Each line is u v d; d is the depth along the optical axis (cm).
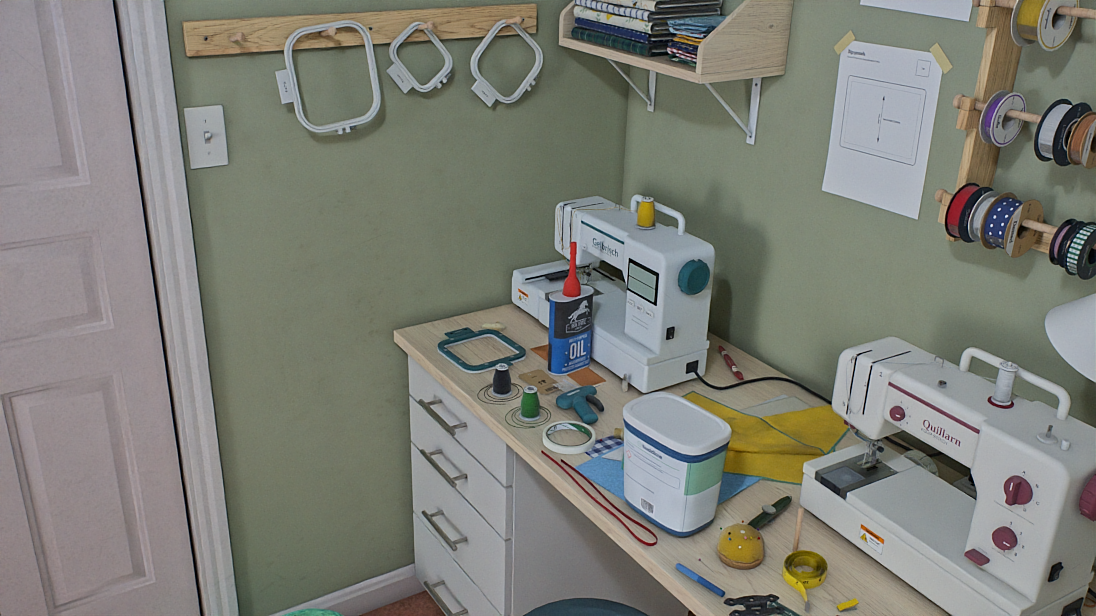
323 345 213.4
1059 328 121.4
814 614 138.4
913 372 143.1
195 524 211.8
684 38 190.7
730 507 161.2
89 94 174.0
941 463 175.1
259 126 189.1
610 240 199.2
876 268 181.7
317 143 196.6
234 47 180.0
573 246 194.0
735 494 164.6
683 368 196.9
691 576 144.2
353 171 202.9
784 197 197.8
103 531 204.5
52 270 181.2
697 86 213.2
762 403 193.2
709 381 201.0
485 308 233.4
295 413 215.5
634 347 194.5
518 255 233.2
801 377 203.7
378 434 229.5
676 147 223.0
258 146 190.4
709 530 155.4
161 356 197.8
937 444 138.6
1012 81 151.6
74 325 187.3
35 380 186.2
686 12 196.4
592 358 209.1
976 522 133.8
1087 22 141.2
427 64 203.5
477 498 204.8
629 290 194.4
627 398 193.6
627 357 195.8
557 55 219.7
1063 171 148.4
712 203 216.4
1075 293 150.5
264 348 206.1
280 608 231.8
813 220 192.5
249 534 220.0
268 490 218.7
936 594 139.0
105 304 188.6
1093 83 142.1
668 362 194.0
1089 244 136.6
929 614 139.1
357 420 224.9
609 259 200.8
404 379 228.0
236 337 201.8
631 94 233.1
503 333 219.2
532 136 223.6
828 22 180.1
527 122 221.6
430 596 250.7
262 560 224.3
